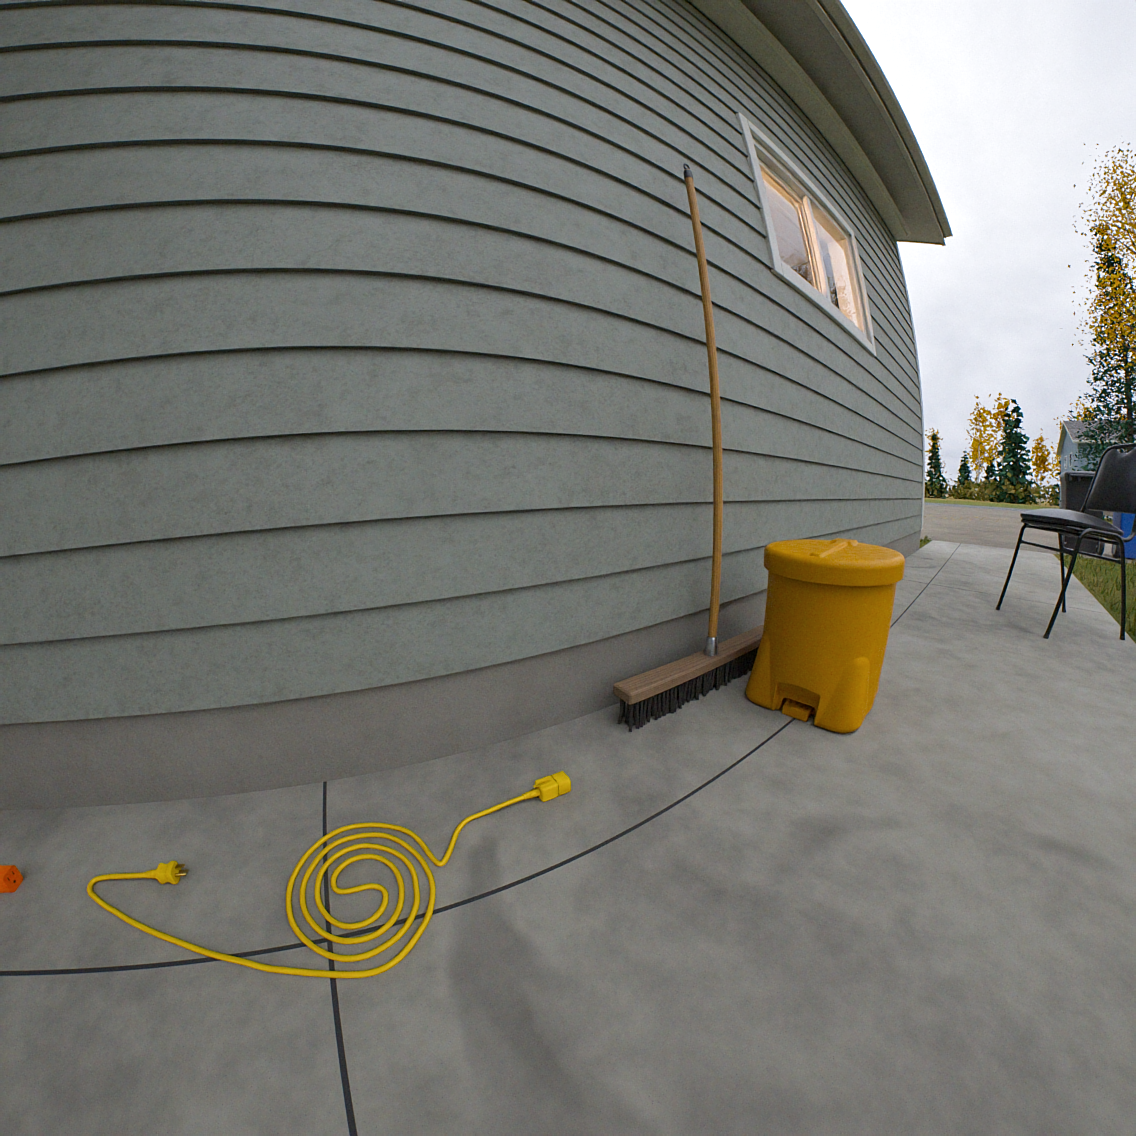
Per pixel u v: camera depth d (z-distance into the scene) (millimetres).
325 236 482
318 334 511
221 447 461
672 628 1001
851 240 1645
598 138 726
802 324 1271
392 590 629
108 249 282
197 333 403
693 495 974
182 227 347
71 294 267
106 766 351
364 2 355
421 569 654
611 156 748
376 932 306
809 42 953
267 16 273
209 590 465
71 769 309
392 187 519
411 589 646
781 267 1149
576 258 742
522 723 798
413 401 614
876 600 653
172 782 422
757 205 1083
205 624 460
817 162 1443
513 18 532
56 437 293
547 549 779
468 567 698
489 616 732
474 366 666
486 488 700
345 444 570
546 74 612
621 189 779
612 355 808
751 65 1091
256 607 508
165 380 391
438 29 455
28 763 258
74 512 325
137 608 395
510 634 755
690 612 1014
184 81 248
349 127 444
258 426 484
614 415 827
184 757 439
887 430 1959
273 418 496
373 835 472
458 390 653
